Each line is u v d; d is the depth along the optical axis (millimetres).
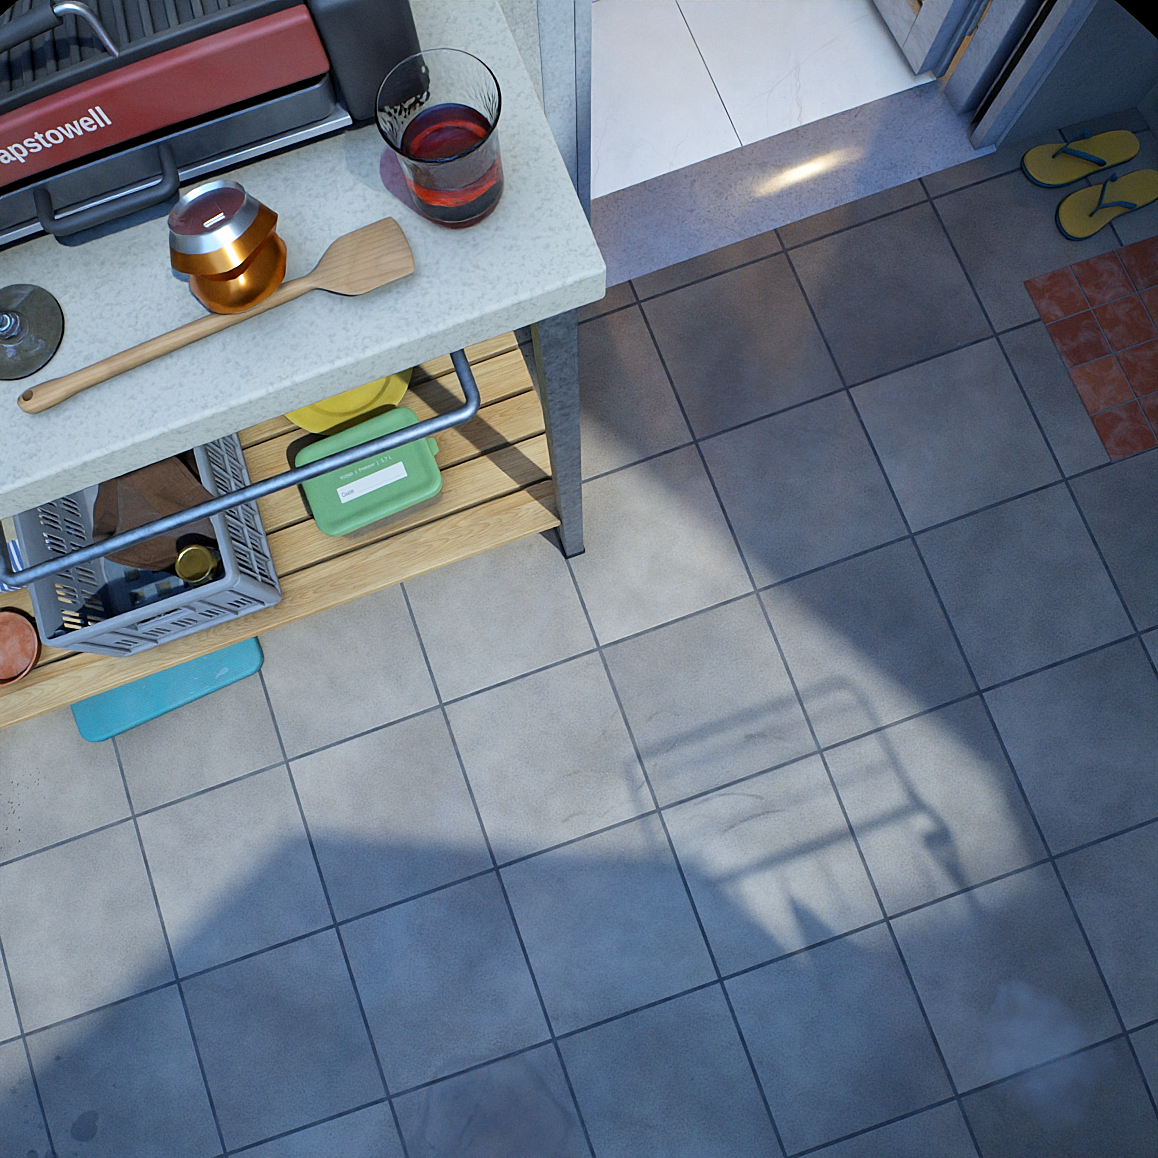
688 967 1214
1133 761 1223
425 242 464
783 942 1212
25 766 1311
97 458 460
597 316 1370
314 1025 1230
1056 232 1350
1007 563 1275
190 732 1305
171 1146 1215
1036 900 1202
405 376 1112
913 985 1194
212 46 381
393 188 470
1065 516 1281
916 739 1244
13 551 1102
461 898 1246
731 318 1357
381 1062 1217
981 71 1287
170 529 509
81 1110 1229
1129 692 1238
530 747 1273
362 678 1303
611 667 1284
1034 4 1150
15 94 379
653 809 1250
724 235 1374
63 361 465
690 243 1375
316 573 1101
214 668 1289
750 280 1366
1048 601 1264
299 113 437
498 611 1307
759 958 1211
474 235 463
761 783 1247
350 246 461
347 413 1120
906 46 1369
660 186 1394
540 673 1289
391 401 1108
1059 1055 1170
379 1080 1214
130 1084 1231
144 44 379
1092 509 1281
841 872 1222
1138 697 1236
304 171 475
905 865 1219
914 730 1247
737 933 1218
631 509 1319
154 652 1097
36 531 980
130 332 466
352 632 1314
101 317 468
